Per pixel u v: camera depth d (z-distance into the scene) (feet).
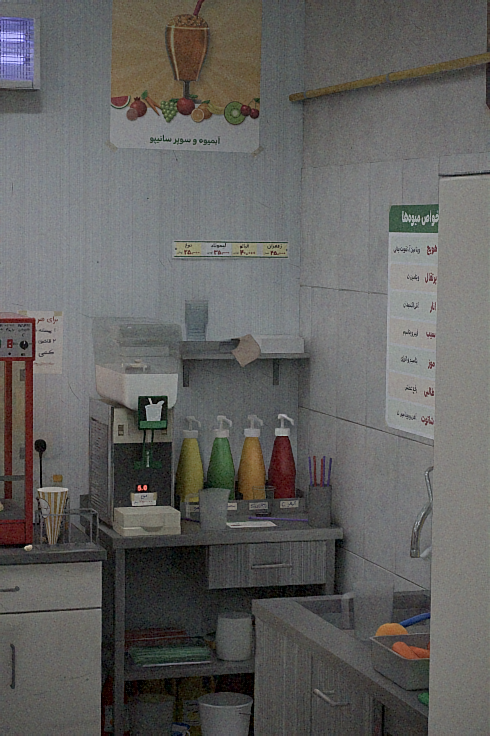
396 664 11.400
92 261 18.496
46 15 18.147
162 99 18.582
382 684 11.430
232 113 18.826
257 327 19.105
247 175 18.936
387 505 16.861
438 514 3.034
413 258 16.137
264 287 19.093
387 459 16.847
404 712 11.029
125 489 17.582
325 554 17.850
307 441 19.022
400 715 11.092
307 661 12.838
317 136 18.654
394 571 16.712
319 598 14.079
